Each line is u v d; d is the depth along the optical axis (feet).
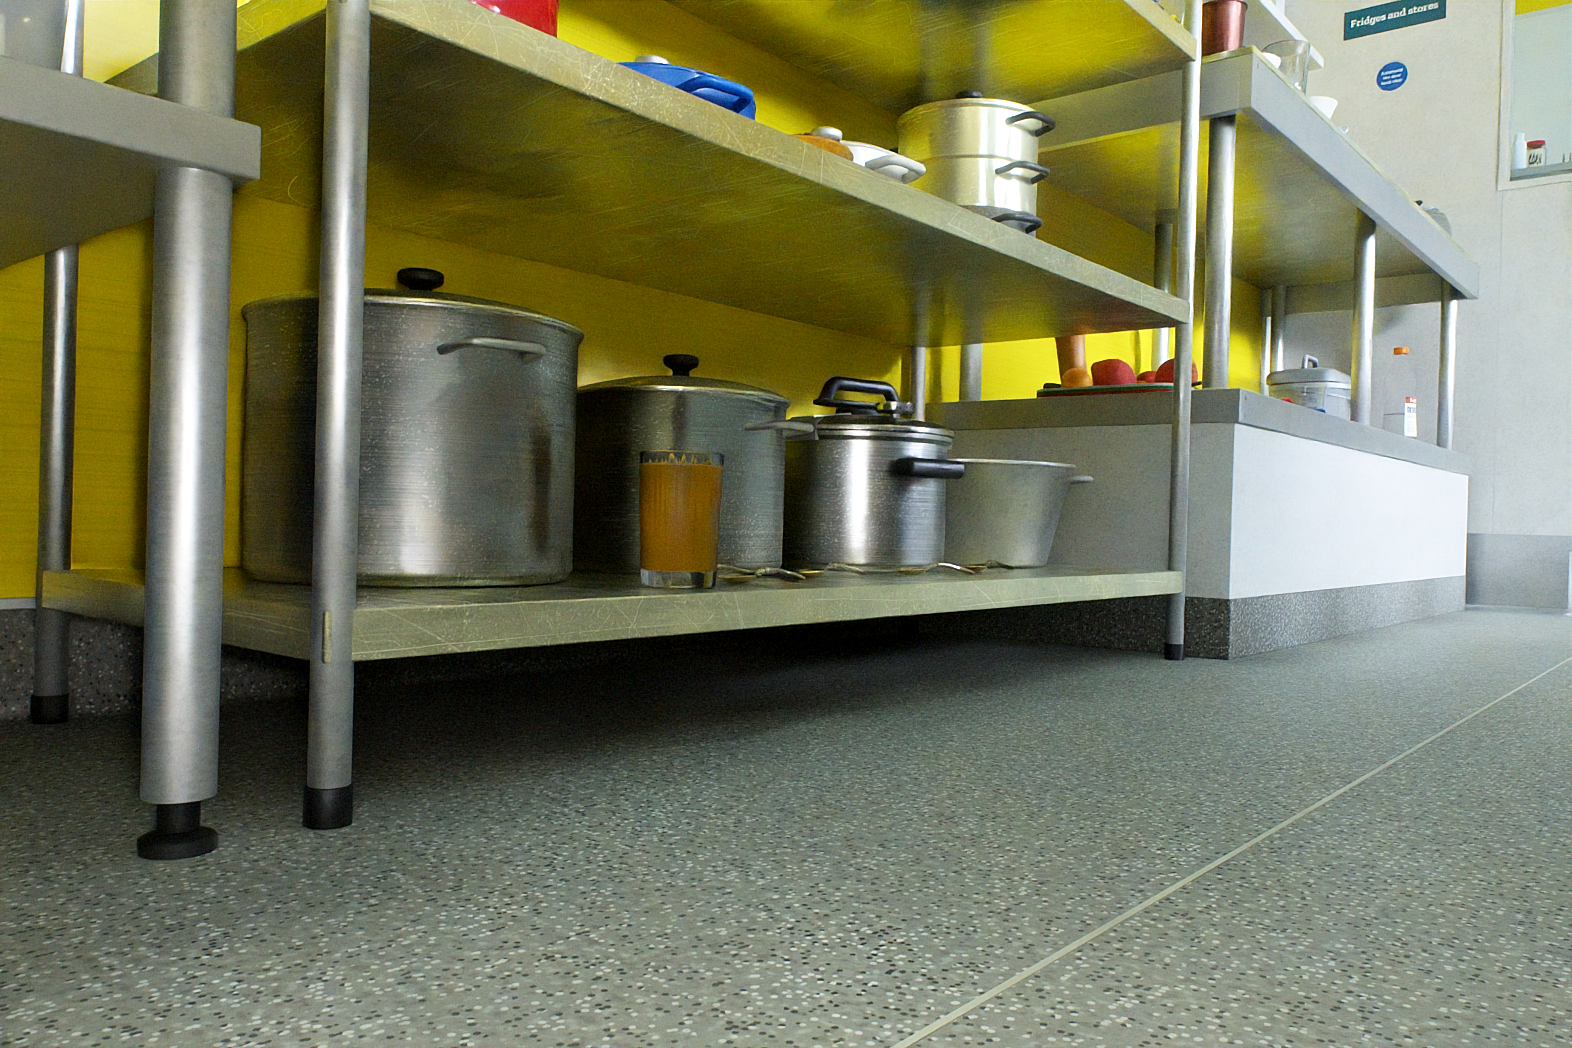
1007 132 5.271
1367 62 10.881
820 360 6.016
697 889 1.974
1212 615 5.698
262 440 3.002
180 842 2.066
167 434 2.053
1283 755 3.294
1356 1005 1.565
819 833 2.345
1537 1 14.490
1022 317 5.515
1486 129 10.253
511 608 2.599
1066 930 1.824
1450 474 9.489
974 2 4.998
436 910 1.836
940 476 4.472
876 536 4.502
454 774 2.776
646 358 5.086
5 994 1.483
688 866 2.101
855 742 3.311
